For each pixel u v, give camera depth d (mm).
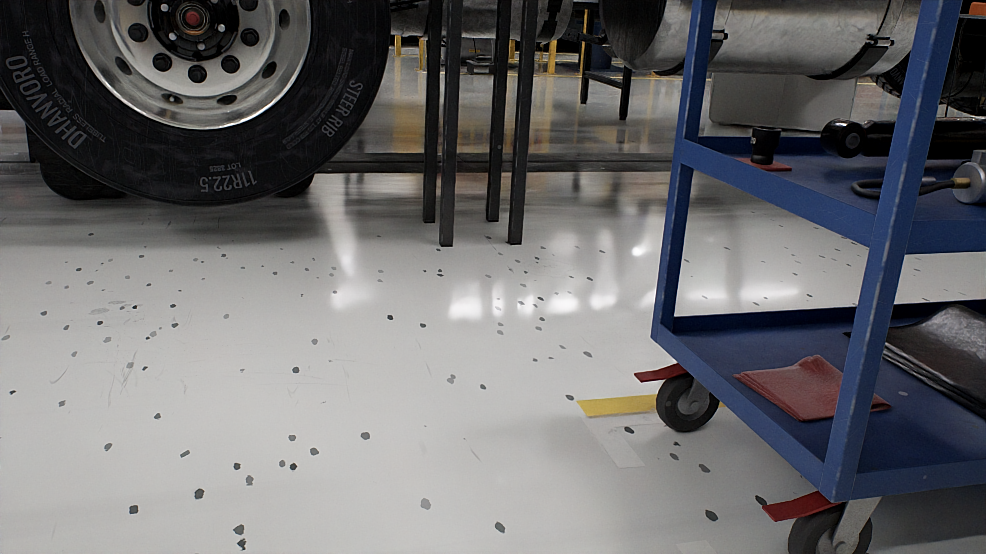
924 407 1364
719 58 2889
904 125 962
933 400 1390
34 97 2201
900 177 971
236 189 2420
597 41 4426
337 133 2446
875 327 1031
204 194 2402
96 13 2208
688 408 1584
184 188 2378
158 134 2319
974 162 1217
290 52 2375
